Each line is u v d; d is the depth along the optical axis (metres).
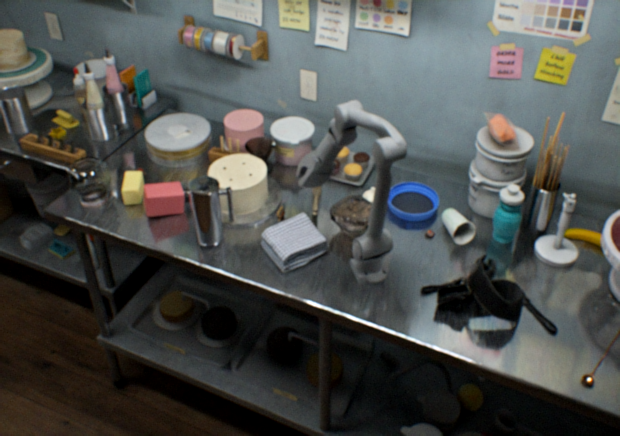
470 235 2.105
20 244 3.108
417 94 2.348
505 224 2.048
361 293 1.936
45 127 2.695
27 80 2.703
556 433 2.297
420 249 2.084
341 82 2.464
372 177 2.395
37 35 3.074
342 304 1.902
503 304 1.785
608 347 1.770
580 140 2.175
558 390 1.669
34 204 3.346
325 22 2.358
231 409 2.740
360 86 2.436
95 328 3.100
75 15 2.898
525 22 2.051
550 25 2.024
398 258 2.053
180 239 2.138
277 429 2.664
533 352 1.762
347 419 2.342
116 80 2.630
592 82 2.060
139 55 2.854
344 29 2.338
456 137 2.371
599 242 2.074
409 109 2.395
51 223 3.226
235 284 2.013
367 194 2.251
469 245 2.097
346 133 1.883
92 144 2.592
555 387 1.676
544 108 2.171
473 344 1.783
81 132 2.663
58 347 3.016
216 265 2.039
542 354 1.756
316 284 1.967
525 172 2.154
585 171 2.225
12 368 2.931
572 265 2.021
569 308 1.883
